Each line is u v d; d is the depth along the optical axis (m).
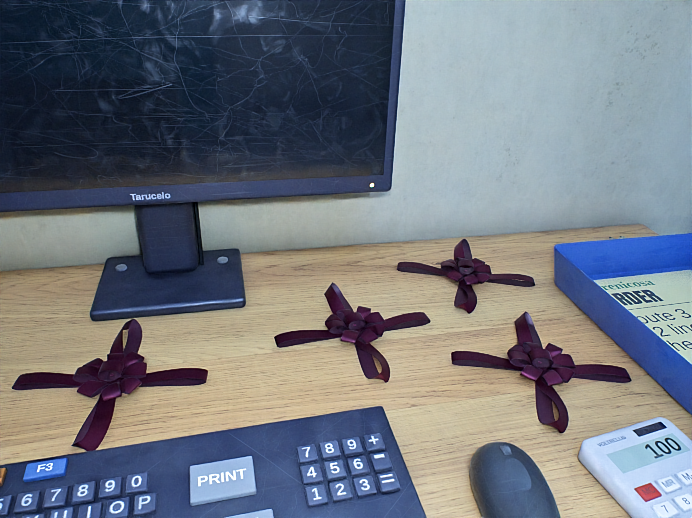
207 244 0.796
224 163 0.570
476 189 0.850
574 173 0.876
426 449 0.498
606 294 0.641
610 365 0.595
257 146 0.569
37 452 0.481
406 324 0.666
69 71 0.499
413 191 0.828
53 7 0.473
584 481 0.473
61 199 0.552
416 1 0.700
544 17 0.746
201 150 0.558
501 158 0.834
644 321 0.676
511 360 0.595
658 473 0.462
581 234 0.904
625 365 0.612
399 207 0.836
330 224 0.824
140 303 0.659
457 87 0.766
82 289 0.711
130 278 0.708
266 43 0.524
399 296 0.721
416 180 0.821
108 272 0.719
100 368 0.549
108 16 0.485
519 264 0.808
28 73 0.493
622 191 0.913
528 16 0.740
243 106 0.547
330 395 0.555
